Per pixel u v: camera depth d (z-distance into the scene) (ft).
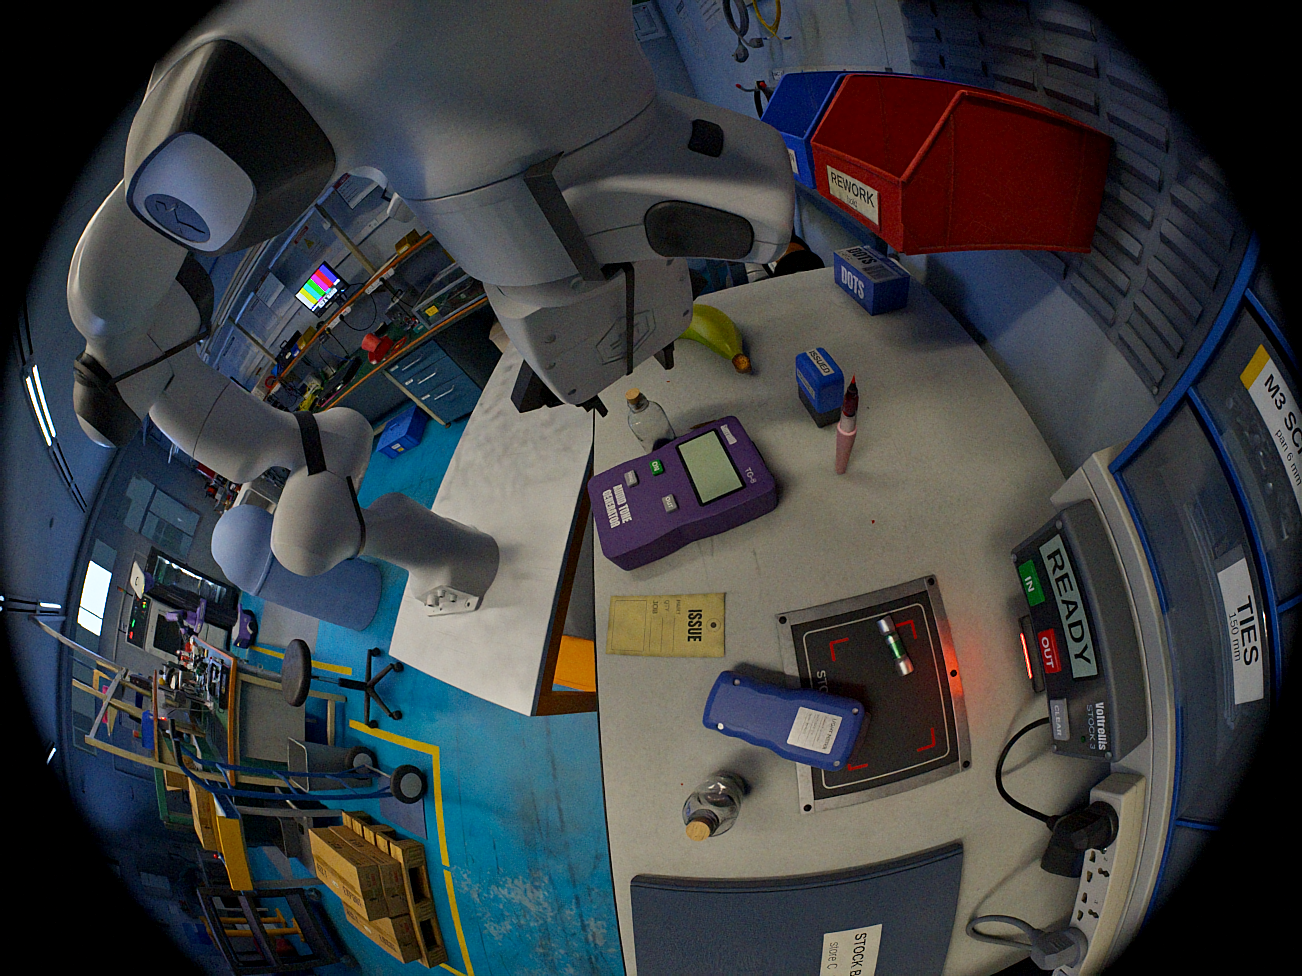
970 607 0.800
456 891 2.819
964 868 0.415
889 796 0.648
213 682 2.937
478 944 2.240
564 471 2.277
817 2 0.574
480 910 2.611
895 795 0.642
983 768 0.566
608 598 1.216
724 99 2.854
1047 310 0.718
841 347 1.378
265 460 0.958
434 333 5.286
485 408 2.960
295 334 5.988
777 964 0.411
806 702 0.772
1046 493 0.812
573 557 2.094
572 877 2.779
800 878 0.596
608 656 1.120
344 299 6.150
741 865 0.677
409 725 4.414
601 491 1.241
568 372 0.611
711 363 1.566
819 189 0.816
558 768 3.564
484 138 0.168
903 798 0.628
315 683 5.596
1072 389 0.721
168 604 6.806
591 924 2.362
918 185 0.449
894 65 0.620
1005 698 0.633
